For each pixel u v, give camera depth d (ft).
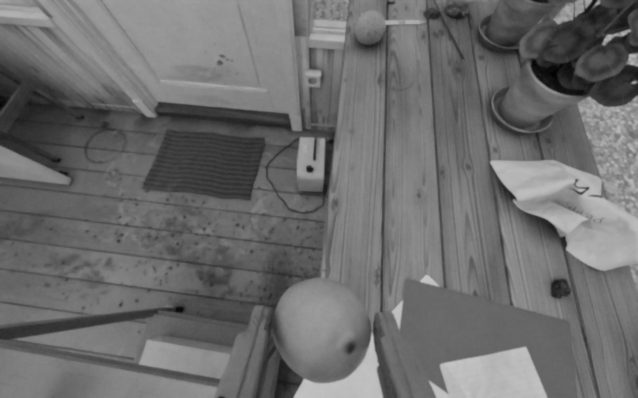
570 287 1.463
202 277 4.078
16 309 3.943
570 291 1.396
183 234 4.339
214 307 3.915
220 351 2.815
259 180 4.690
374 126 1.884
